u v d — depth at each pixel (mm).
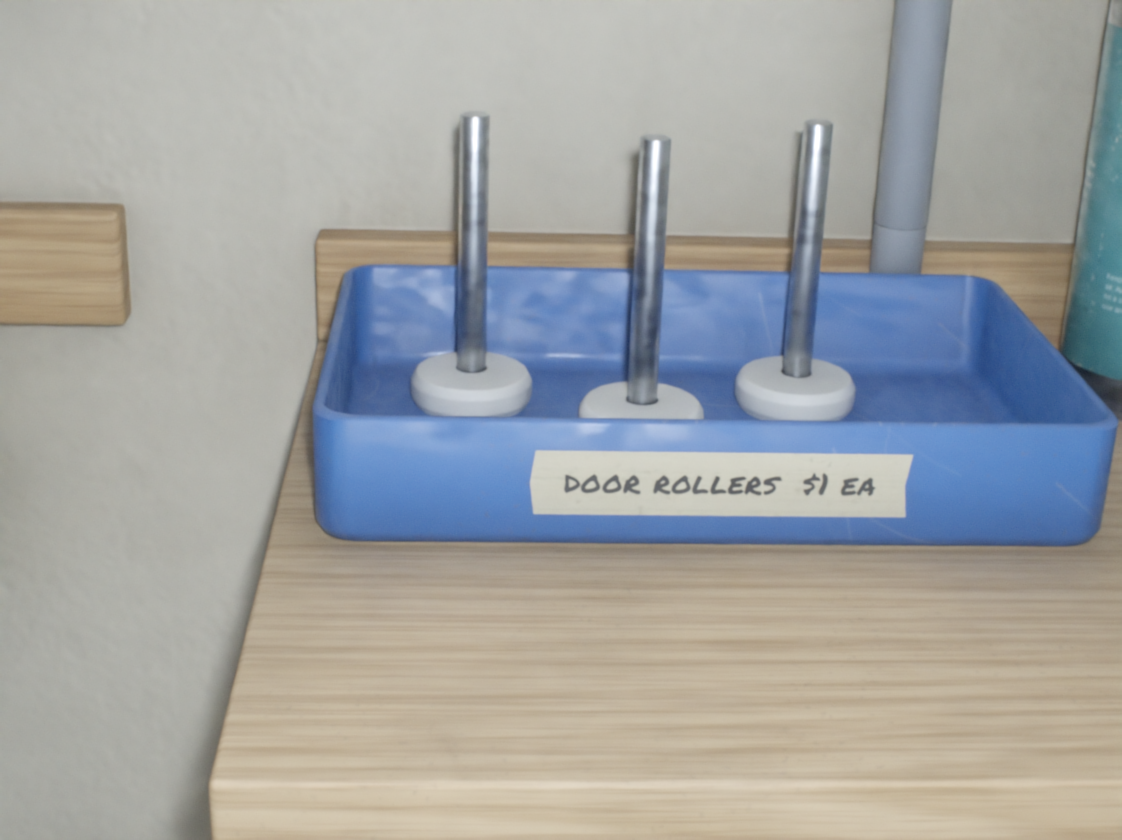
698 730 457
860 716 466
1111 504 599
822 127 616
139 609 789
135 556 779
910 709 470
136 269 727
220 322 738
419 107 707
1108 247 653
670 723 460
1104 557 561
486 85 705
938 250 723
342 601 516
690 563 547
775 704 471
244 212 720
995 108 719
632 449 541
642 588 531
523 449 539
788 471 546
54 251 704
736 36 702
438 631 502
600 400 626
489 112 709
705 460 543
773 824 441
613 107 711
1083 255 667
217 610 791
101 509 769
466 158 615
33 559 777
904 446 545
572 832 438
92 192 713
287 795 430
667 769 440
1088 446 548
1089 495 555
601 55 702
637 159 720
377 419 533
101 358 742
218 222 721
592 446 539
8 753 815
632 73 706
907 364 702
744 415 654
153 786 826
